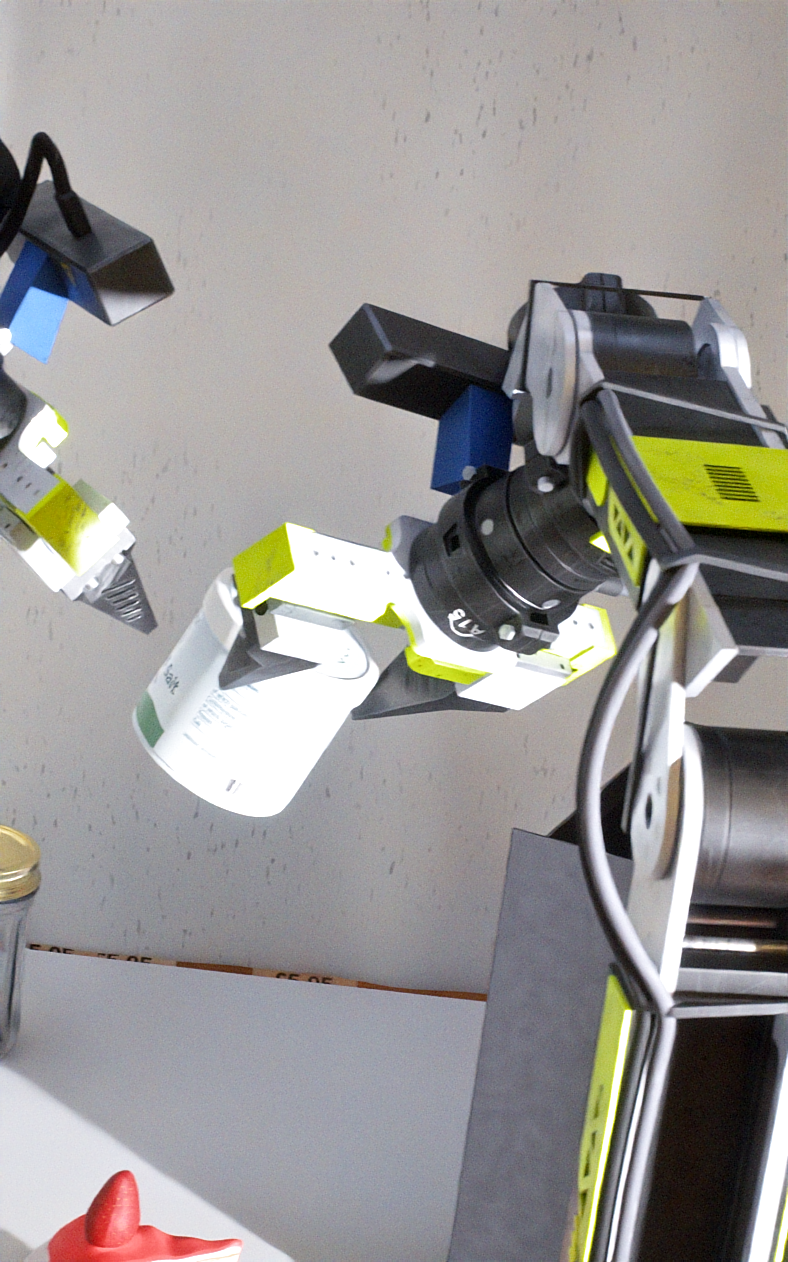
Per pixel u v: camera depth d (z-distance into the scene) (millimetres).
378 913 1949
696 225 1820
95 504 1387
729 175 1812
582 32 1790
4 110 1806
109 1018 1877
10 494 1360
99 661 1898
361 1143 1778
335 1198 1719
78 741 1914
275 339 1843
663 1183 1193
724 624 1083
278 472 1868
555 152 1810
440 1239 1692
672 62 1794
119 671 1900
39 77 1801
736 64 1792
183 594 1887
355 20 1790
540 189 1816
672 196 1816
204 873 1941
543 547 1368
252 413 1855
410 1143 1785
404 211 1824
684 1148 1190
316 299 1838
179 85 1796
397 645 1899
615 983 1154
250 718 1470
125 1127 1761
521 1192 1550
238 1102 1804
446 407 1429
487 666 1426
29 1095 1780
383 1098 1829
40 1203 1675
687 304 1833
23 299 1394
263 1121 1787
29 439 1394
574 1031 1519
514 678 1466
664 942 1112
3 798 1930
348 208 1822
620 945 1094
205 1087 1815
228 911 1950
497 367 1444
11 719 1915
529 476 1354
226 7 1784
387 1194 1729
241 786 1485
